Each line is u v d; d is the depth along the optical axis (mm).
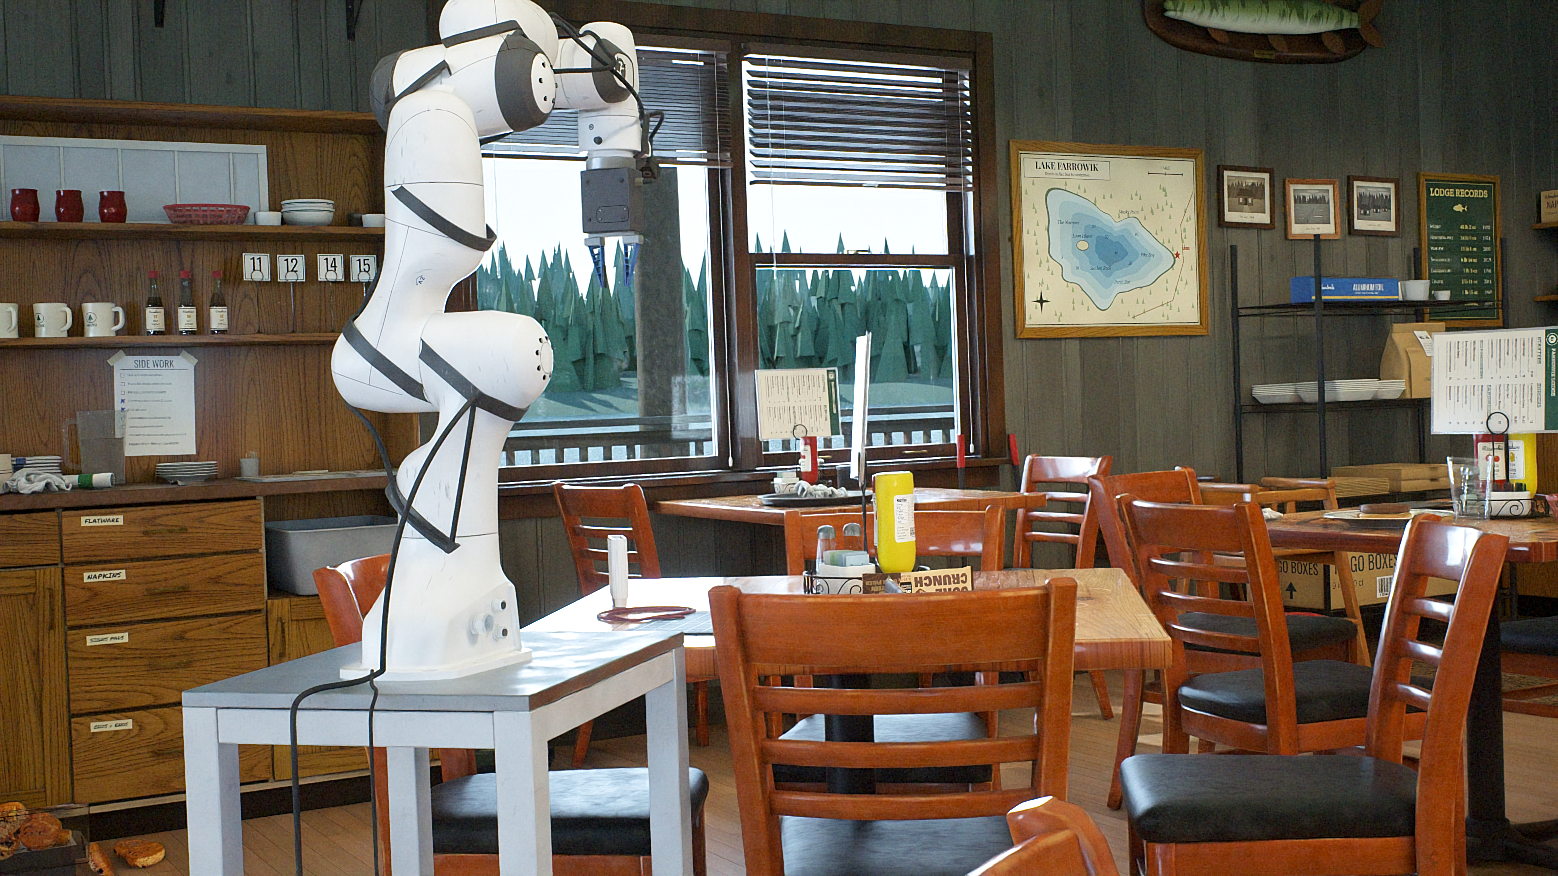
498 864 2634
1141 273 6873
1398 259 7589
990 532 3432
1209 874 2557
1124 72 6842
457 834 2639
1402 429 7603
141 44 5061
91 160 4904
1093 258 6756
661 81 5829
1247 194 7145
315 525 5271
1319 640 4346
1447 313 7726
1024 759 2160
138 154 4965
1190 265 6997
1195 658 4396
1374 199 7502
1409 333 7244
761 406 5798
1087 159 6741
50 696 4490
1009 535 6576
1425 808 2525
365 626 1922
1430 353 7212
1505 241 7193
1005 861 887
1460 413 4012
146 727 4604
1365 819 2543
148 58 5070
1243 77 7147
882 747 2146
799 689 2159
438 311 2034
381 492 5391
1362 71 7480
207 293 5137
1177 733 3691
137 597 4593
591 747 5642
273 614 4764
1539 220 8038
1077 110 6729
